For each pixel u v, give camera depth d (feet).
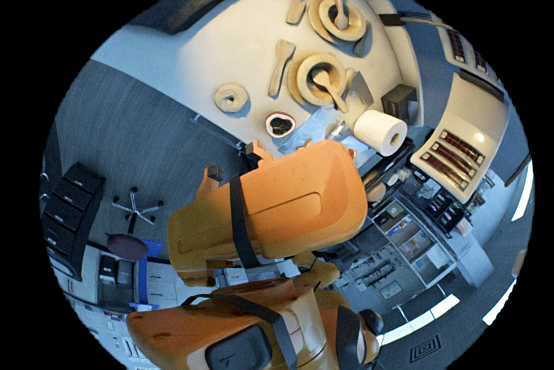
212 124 2.932
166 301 4.064
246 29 0.456
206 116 0.768
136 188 2.963
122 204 3.034
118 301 3.020
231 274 7.736
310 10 0.395
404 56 0.693
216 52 0.513
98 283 2.288
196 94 0.649
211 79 0.622
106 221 2.981
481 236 6.195
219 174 0.530
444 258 4.941
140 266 3.773
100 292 2.259
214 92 0.685
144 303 2.869
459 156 0.825
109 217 2.983
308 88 0.778
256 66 0.657
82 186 1.466
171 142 2.775
